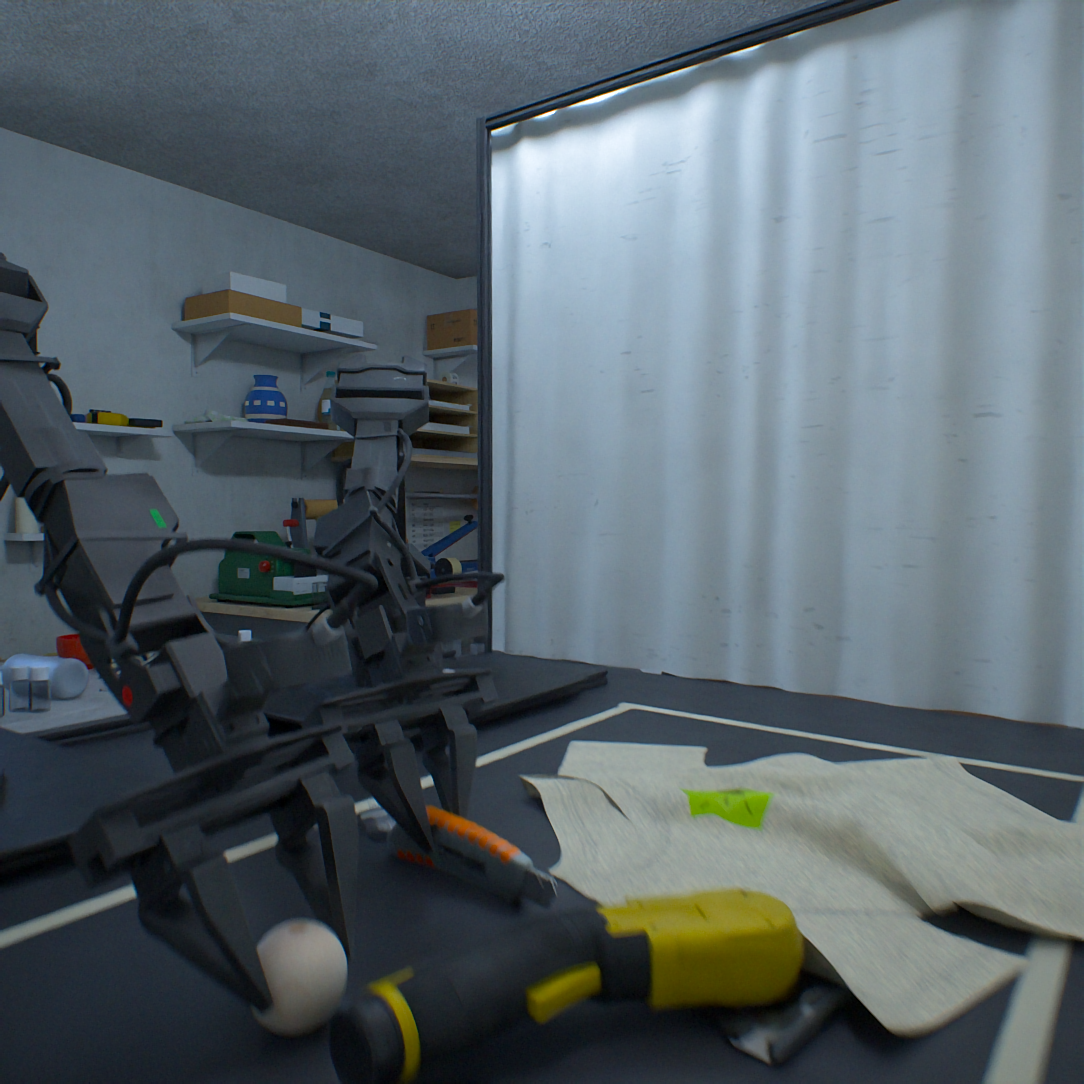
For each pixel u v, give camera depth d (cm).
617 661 143.6
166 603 50.6
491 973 41.4
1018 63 109.6
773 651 128.9
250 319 271.8
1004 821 72.9
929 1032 44.3
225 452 299.4
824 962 47.0
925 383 115.4
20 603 246.6
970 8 112.5
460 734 65.8
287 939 44.2
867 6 118.2
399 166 267.8
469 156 259.9
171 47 199.4
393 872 63.7
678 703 117.4
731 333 132.4
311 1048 43.1
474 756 66.1
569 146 148.5
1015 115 109.9
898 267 117.8
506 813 75.5
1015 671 109.7
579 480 148.7
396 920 56.4
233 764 46.3
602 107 145.4
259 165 268.1
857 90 120.8
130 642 46.3
